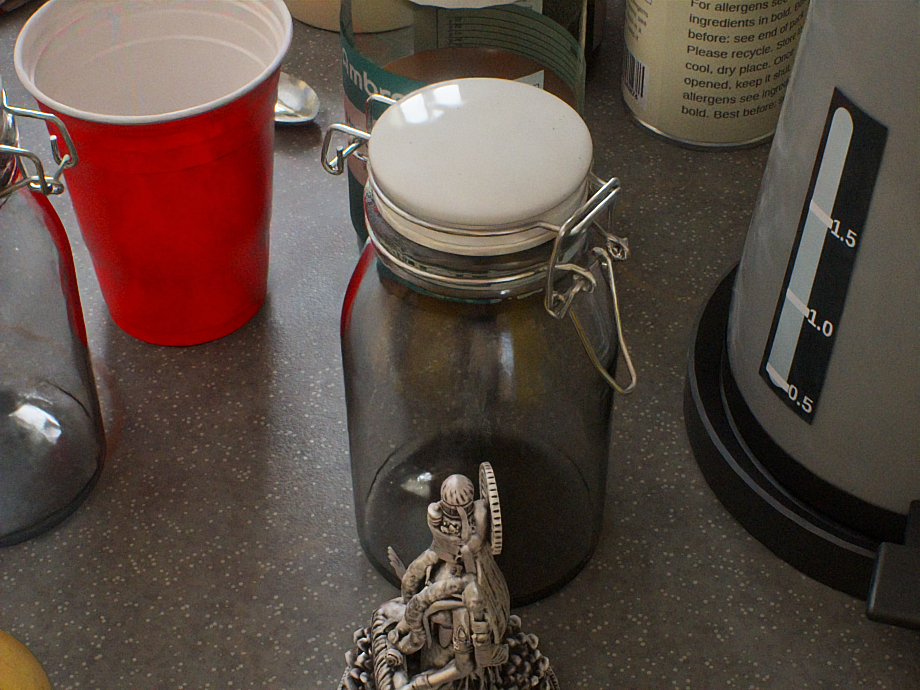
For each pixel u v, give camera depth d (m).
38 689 0.483
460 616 0.504
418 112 0.504
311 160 0.749
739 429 0.615
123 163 0.598
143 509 0.617
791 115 0.549
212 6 0.648
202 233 0.629
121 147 0.592
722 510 0.617
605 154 0.752
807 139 0.536
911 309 0.526
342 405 0.651
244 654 0.575
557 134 0.498
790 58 0.735
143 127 0.583
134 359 0.668
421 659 0.537
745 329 0.597
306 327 0.679
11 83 0.790
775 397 0.585
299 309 0.686
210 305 0.658
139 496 0.621
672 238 0.715
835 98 0.516
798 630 0.581
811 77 0.530
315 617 0.585
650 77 0.742
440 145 0.493
